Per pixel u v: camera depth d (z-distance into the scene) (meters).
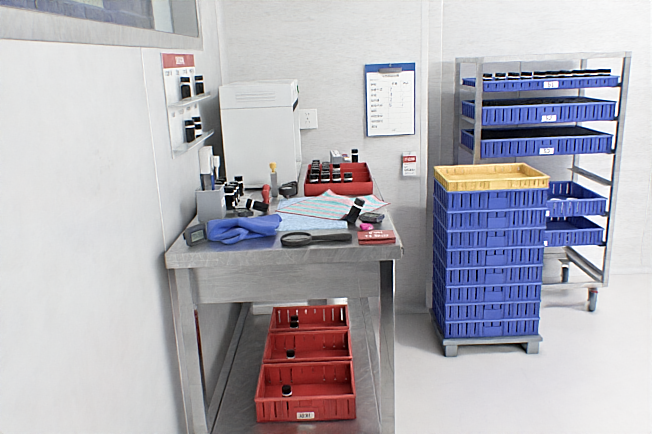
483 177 2.421
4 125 0.799
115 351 1.170
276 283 1.514
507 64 2.907
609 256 2.660
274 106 2.023
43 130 0.908
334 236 1.471
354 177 2.131
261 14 2.458
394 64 2.505
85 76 1.076
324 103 2.563
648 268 3.206
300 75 2.529
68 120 0.998
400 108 2.555
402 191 2.674
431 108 2.964
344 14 2.460
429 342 2.519
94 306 1.076
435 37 2.869
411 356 2.409
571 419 1.958
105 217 1.145
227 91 2.007
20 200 0.832
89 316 1.052
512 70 2.915
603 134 2.604
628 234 3.157
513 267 2.304
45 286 0.895
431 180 3.068
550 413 1.995
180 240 1.536
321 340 2.063
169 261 1.436
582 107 2.492
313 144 2.613
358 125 2.590
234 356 2.088
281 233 1.561
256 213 1.776
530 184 2.212
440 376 2.251
